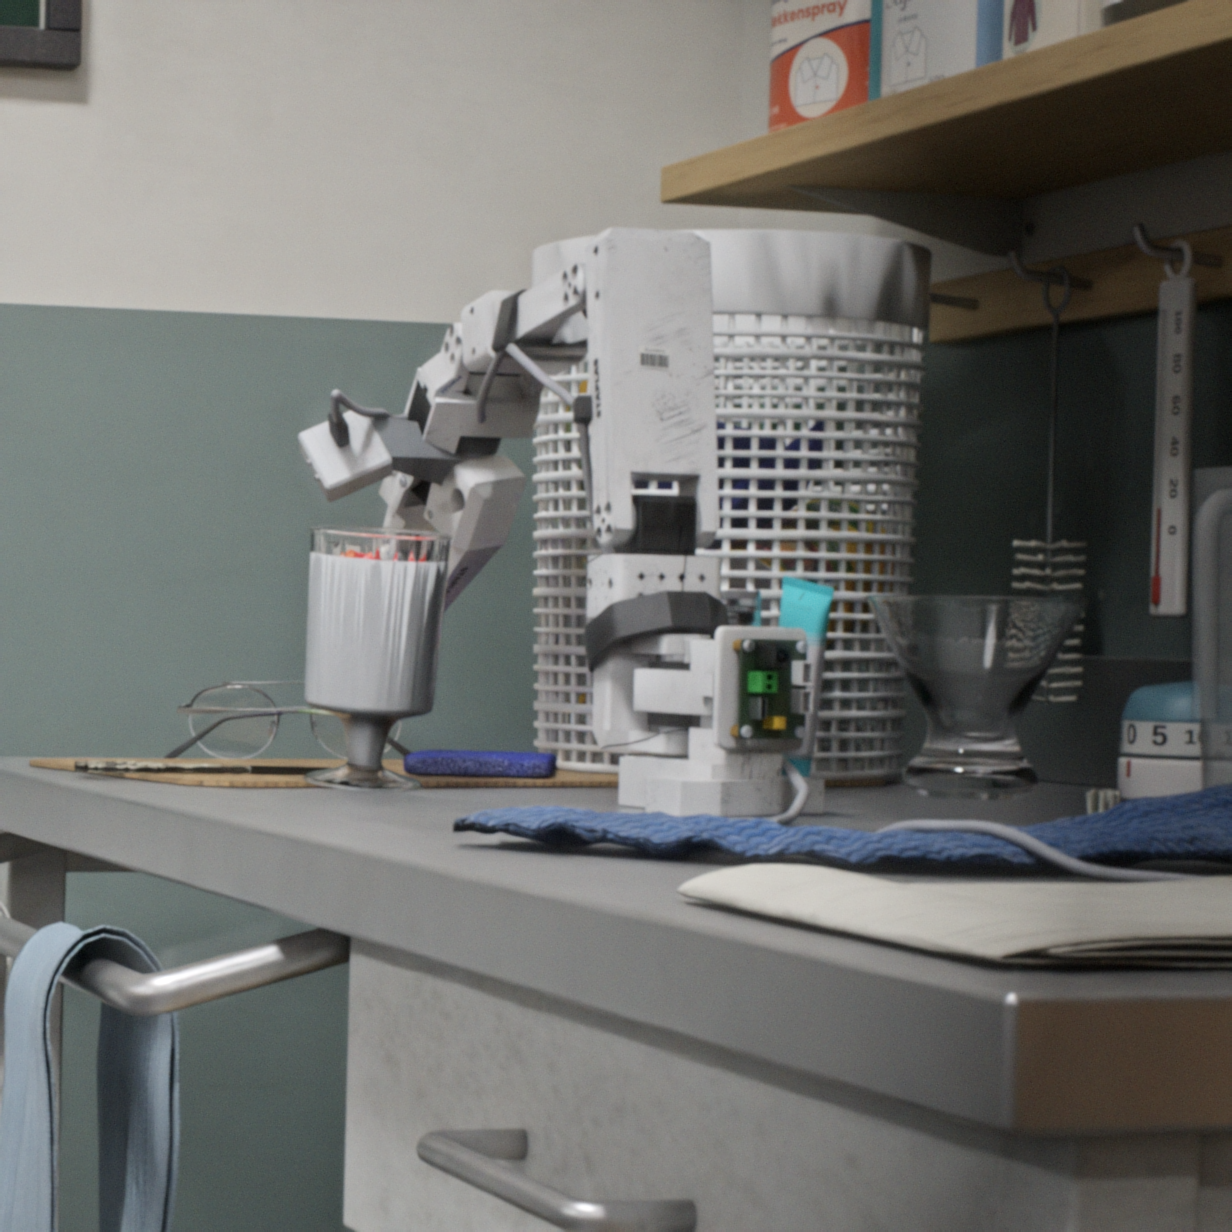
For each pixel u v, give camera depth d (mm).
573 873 1025
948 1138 784
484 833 1158
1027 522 1826
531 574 2165
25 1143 1315
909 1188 802
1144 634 1710
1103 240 1753
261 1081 2131
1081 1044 705
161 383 2099
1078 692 1742
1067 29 1579
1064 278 1725
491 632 2160
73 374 2085
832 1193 842
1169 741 1501
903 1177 805
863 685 2011
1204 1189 740
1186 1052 712
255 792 1485
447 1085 1117
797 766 1621
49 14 2050
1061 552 1790
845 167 1726
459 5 2140
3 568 2078
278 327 2117
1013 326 1816
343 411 2130
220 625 2114
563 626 1719
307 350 2122
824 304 1647
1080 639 1770
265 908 1225
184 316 2102
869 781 1668
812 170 1739
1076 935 757
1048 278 1731
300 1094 2138
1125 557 1728
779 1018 807
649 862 1081
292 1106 2137
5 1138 1350
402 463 1610
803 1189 857
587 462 1469
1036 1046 703
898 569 1698
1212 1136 740
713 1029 844
